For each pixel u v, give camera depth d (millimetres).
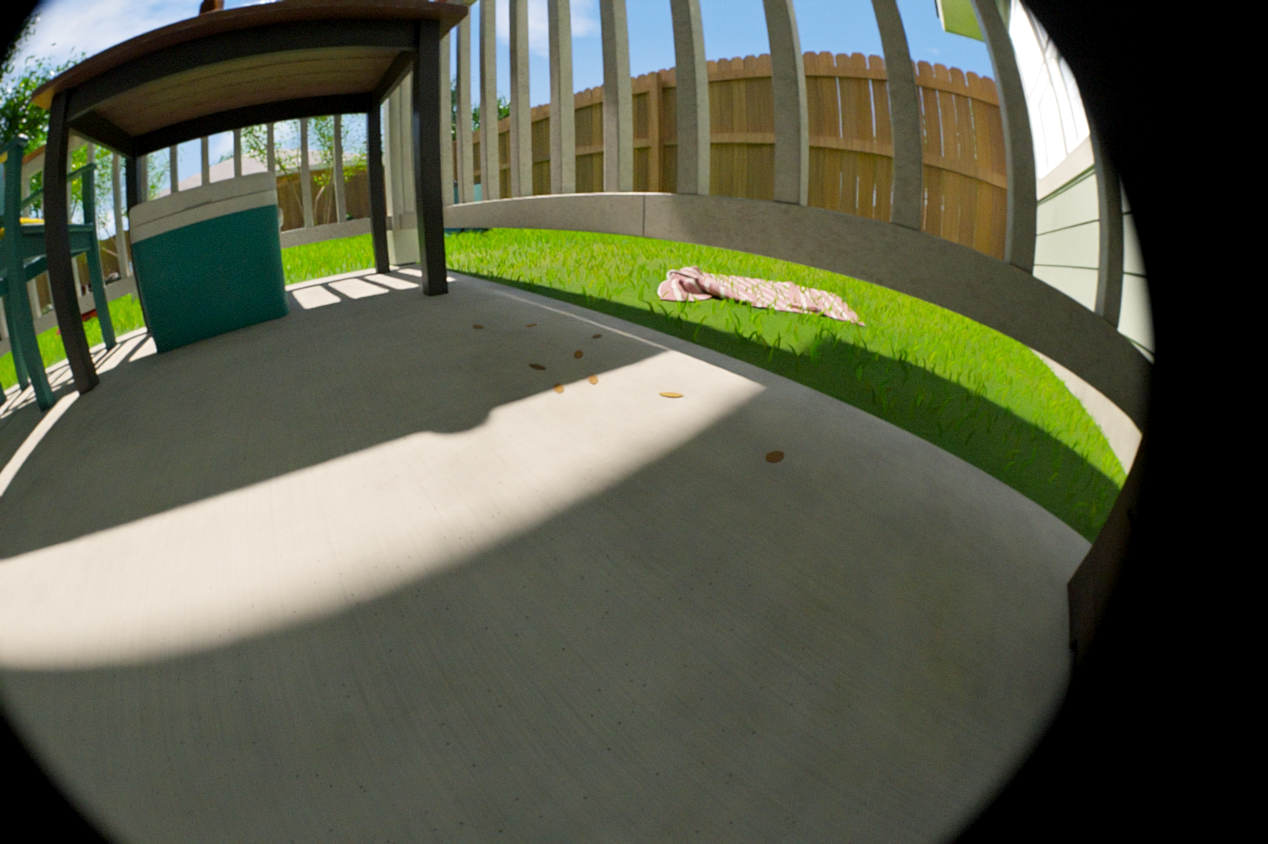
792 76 244
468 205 879
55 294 324
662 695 128
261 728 96
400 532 227
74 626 84
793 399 376
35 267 423
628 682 137
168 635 121
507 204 740
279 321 757
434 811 80
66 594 100
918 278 217
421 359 500
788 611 155
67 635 74
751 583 178
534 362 482
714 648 146
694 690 127
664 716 118
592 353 508
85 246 541
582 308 729
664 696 127
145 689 83
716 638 151
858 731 78
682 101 365
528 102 628
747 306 766
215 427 337
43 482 186
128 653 96
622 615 172
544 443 319
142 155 624
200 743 74
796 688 113
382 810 76
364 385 430
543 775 98
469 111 807
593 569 201
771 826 54
